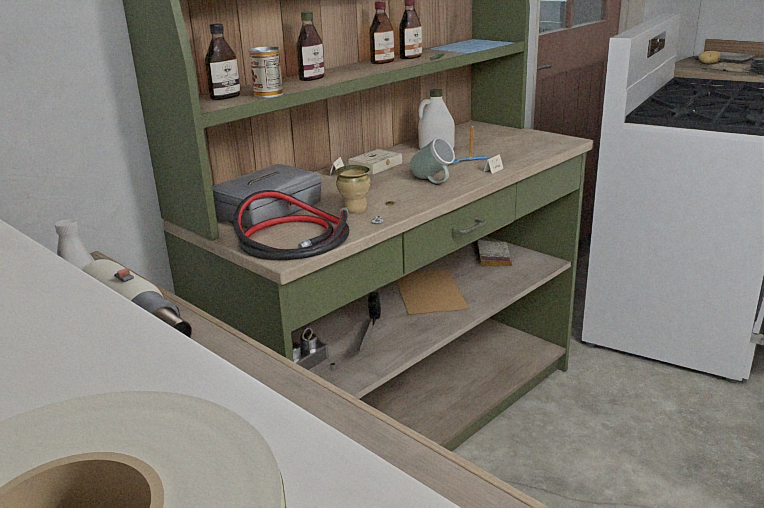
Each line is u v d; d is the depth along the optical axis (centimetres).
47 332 38.3
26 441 19.7
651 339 270.5
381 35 207.1
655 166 245.5
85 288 43.0
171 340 37.0
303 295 160.6
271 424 30.3
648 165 246.7
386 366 196.3
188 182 166.9
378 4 205.0
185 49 150.9
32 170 157.4
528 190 217.3
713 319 254.8
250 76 189.5
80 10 155.5
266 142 199.1
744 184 232.4
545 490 215.0
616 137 249.0
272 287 155.8
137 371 34.5
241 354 122.1
